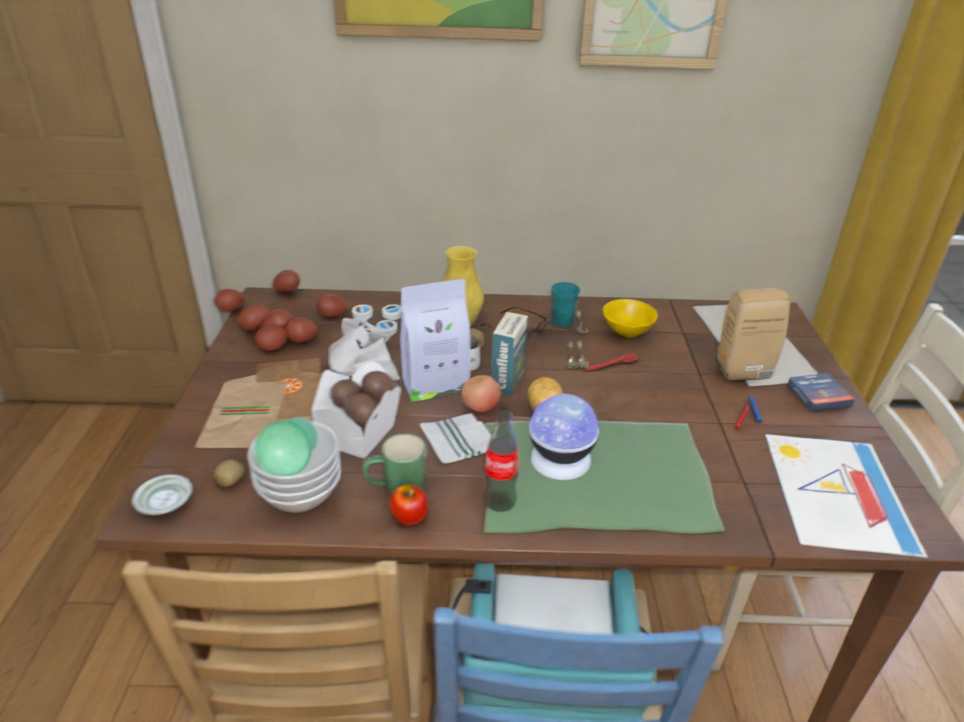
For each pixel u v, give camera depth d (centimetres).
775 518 130.2
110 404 273.2
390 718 129.3
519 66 203.8
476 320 183.1
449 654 98.1
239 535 123.7
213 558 213.8
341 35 199.7
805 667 189.0
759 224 229.7
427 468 138.8
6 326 254.7
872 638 139.6
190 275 242.0
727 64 202.9
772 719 177.1
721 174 220.7
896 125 201.8
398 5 194.3
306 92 208.3
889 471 141.4
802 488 136.6
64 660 185.3
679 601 205.4
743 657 191.0
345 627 108.9
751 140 214.8
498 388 151.0
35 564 210.3
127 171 222.1
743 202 225.6
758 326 156.4
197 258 236.6
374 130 214.3
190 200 225.3
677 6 193.7
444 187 223.9
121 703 176.2
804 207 226.3
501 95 208.3
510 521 127.5
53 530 221.1
